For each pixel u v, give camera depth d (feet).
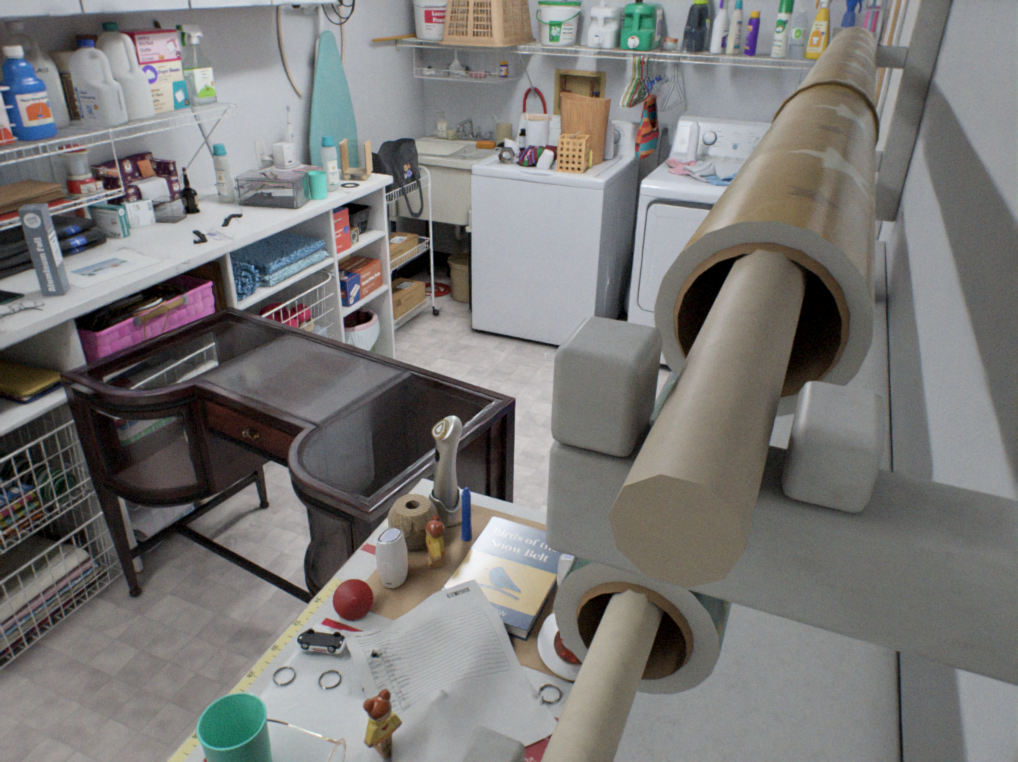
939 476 1.210
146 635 7.381
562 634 0.805
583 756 0.576
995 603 0.328
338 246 10.367
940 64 2.504
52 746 6.319
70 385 6.609
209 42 9.887
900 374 1.885
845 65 1.419
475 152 14.635
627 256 13.948
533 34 13.779
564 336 12.980
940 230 1.744
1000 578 0.322
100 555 8.257
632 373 0.351
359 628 3.647
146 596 7.836
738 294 0.440
